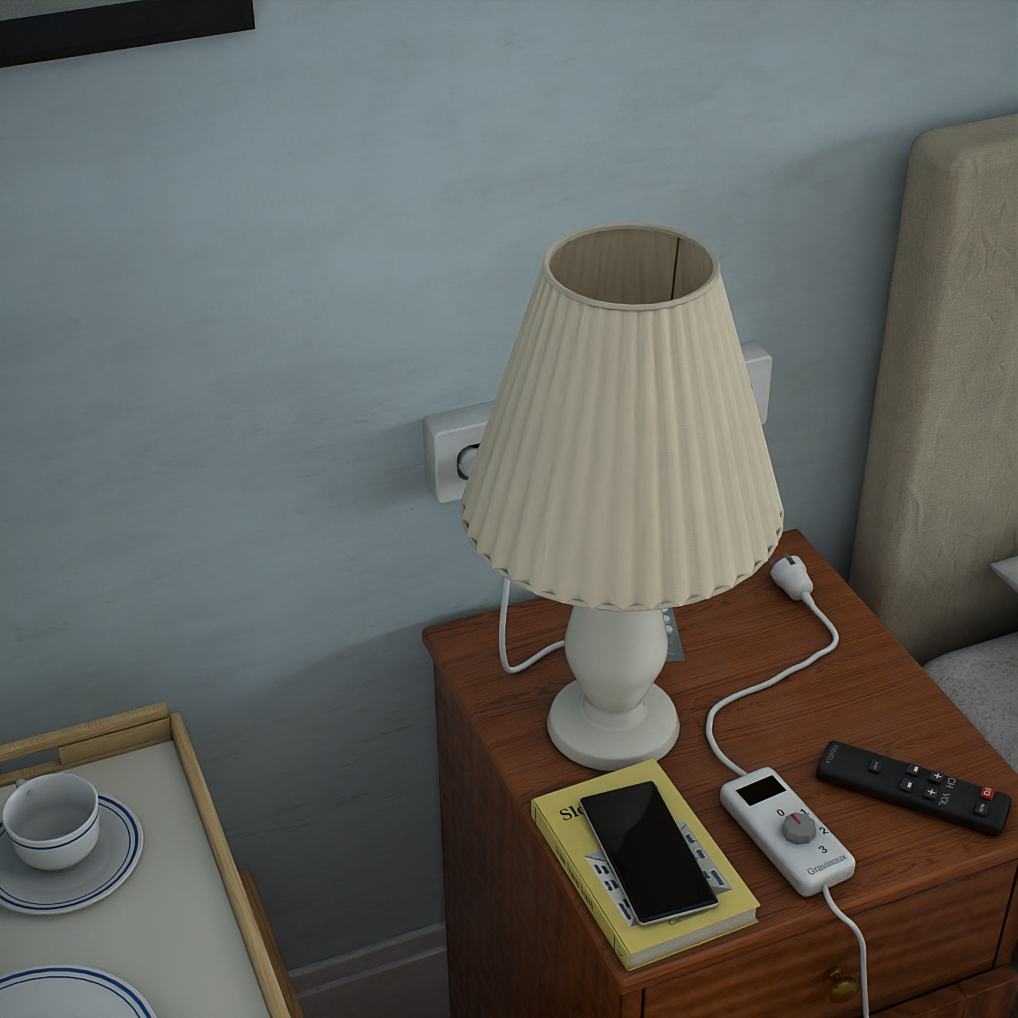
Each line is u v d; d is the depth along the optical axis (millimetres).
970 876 1535
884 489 1824
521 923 1695
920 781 1547
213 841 1490
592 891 1442
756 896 1464
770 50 1548
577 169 1541
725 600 1782
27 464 1495
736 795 1524
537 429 1348
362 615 1742
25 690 1632
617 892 1441
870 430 1825
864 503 1871
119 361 1472
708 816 1538
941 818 1529
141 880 1485
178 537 1600
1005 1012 1661
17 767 1681
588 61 1483
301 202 1454
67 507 1535
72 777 1495
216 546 1623
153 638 1656
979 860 1497
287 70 1382
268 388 1546
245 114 1390
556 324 1312
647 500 1333
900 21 1585
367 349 1563
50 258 1395
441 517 1709
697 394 1319
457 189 1505
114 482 1539
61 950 1425
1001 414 1794
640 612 1507
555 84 1483
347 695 1797
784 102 1586
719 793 1561
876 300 1770
